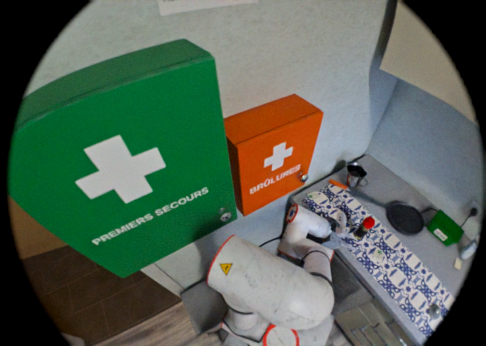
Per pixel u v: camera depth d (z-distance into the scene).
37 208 0.293
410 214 0.947
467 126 0.713
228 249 0.390
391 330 0.743
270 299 0.338
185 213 0.507
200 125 0.366
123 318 1.481
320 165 1.067
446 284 0.731
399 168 1.113
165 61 0.297
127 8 0.300
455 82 0.487
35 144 0.238
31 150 0.239
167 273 0.980
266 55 0.501
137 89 0.272
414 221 0.921
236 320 0.544
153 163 0.365
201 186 0.473
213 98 0.344
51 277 1.667
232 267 0.369
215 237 0.988
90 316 1.475
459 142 0.776
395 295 0.736
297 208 0.754
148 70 0.278
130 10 0.305
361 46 0.645
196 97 0.327
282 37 0.488
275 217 1.210
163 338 1.397
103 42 0.316
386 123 1.073
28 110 0.241
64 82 0.288
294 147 0.601
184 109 0.330
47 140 0.245
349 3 0.506
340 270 0.933
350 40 0.603
